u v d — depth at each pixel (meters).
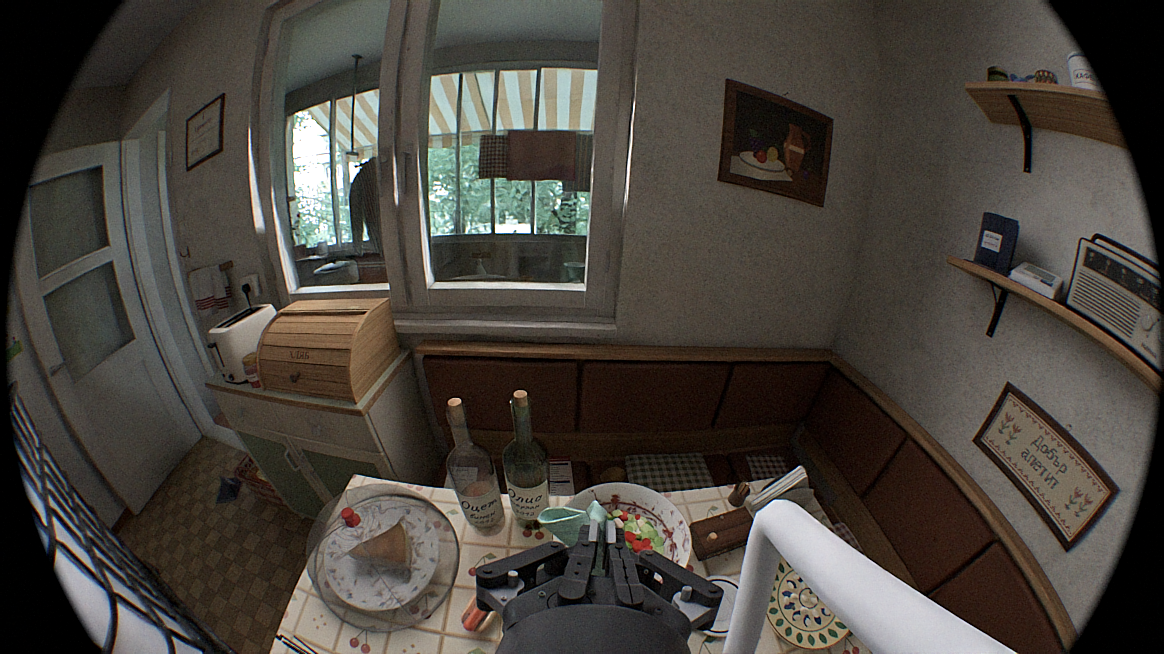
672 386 0.955
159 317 0.798
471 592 0.389
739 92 0.610
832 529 0.475
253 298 0.789
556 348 0.891
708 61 0.578
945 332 0.510
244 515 0.844
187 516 0.630
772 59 0.557
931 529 0.406
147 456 0.590
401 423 0.838
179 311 1.004
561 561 0.153
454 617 0.342
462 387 0.918
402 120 0.633
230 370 0.575
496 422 0.988
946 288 0.500
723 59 0.572
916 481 0.506
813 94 0.597
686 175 0.736
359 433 0.677
